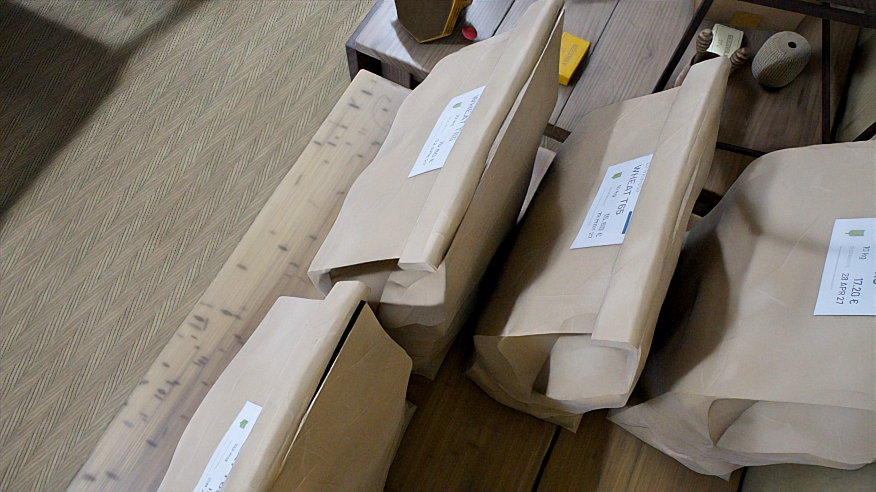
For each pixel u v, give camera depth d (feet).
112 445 2.561
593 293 1.774
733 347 1.957
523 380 2.248
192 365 2.707
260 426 1.433
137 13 6.794
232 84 6.434
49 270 5.536
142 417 2.611
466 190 1.648
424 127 2.135
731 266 2.141
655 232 1.668
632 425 2.590
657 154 1.859
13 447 4.914
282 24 6.787
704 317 2.091
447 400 2.675
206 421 1.840
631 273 1.634
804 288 1.918
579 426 2.645
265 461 1.368
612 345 1.579
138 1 6.866
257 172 6.009
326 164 3.147
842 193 2.030
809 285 1.912
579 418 2.652
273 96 6.386
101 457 2.541
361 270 2.143
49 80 6.392
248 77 6.477
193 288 5.503
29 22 6.701
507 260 2.240
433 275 1.991
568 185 2.237
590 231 1.965
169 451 2.558
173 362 2.710
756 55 3.442
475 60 2.179
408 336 2.208
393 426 2.002
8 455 4.889
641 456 2.602
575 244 1.975
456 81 2.211
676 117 1.898
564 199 2.199
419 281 2.045
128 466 2.529
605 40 3.577
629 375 1.859
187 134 6.167
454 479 2.544
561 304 1.852
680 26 3.637
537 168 3.172
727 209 2.322
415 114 2.283
